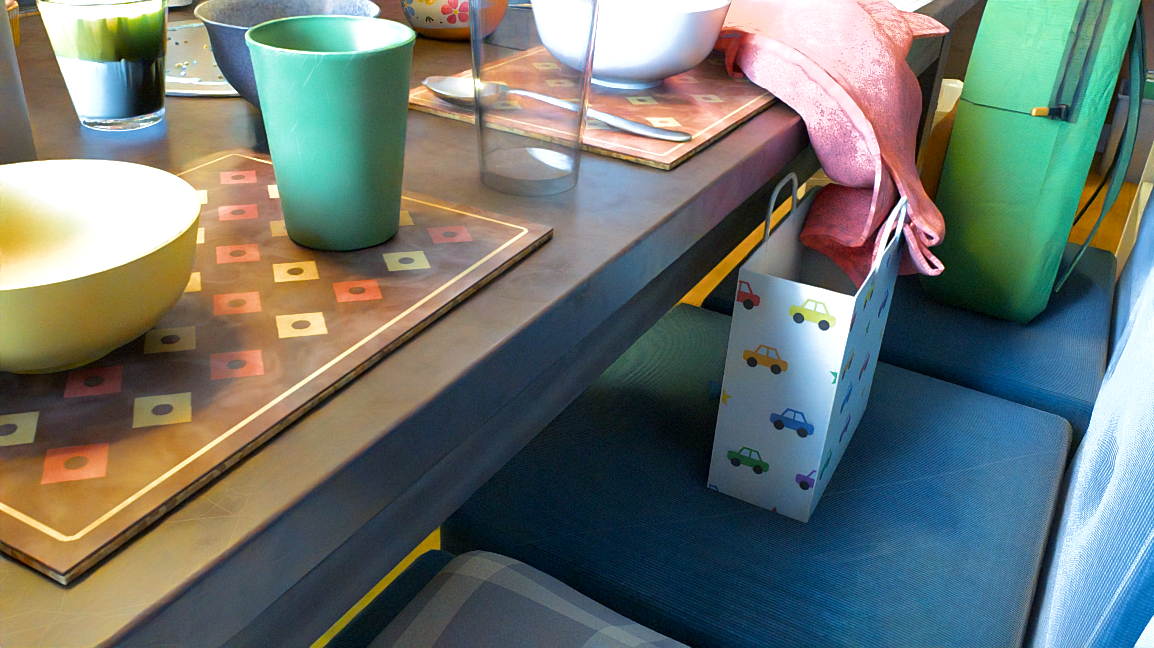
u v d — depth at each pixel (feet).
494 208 1.747
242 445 1.081
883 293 2.511
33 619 0.868
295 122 1.402
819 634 2.131
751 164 2.096
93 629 0.863
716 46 2.621
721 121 2.213
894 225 2.427
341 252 1.521
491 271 1.491
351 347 1.275
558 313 1.462
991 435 2.807
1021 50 3.002
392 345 1.299
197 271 1.440
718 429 2.426
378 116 1.425
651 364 3.064
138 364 1.213
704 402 2.859
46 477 1.015
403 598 2.175
